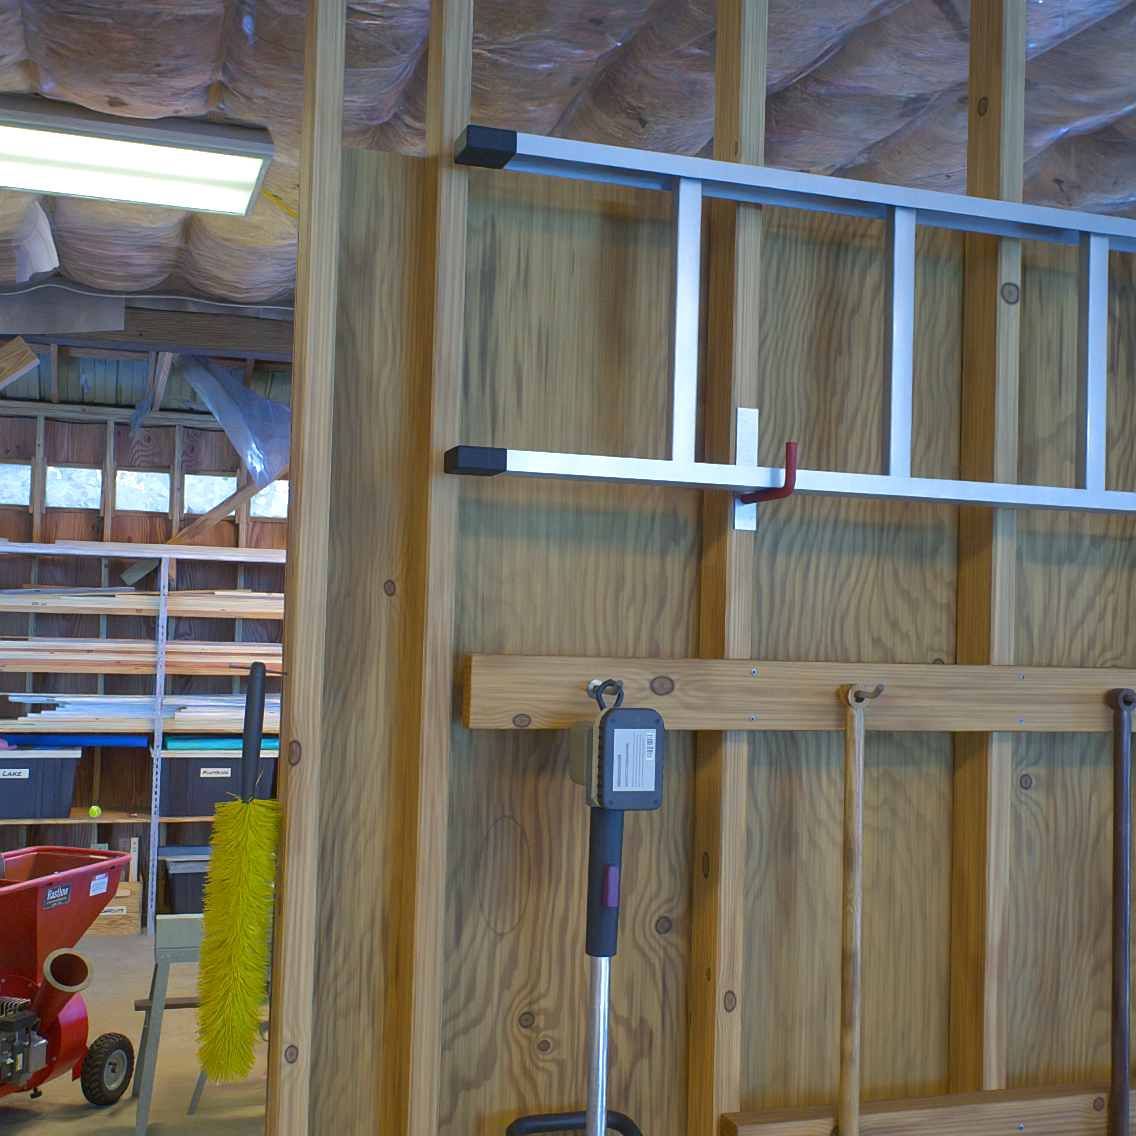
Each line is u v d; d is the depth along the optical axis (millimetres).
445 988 1796
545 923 1839
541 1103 1831
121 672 8039
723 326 1880
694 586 1917
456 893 1803
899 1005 1998
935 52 2864
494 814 1822
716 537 1874
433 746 1708
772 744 1947
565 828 1851
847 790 1810
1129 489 2145
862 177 3706
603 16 2784
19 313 5036
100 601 8026
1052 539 2099
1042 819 2081
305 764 1660
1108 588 2128
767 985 1935
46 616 8558
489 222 1841
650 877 1886
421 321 1796
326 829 1754
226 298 5218
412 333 1805
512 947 1824
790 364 1972
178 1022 6345
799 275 1980
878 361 2015
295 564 1666
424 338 1774
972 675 1902
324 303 1681
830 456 1987
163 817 8132
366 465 1782
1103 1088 1954
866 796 1991
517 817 1831
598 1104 1661
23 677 8508
